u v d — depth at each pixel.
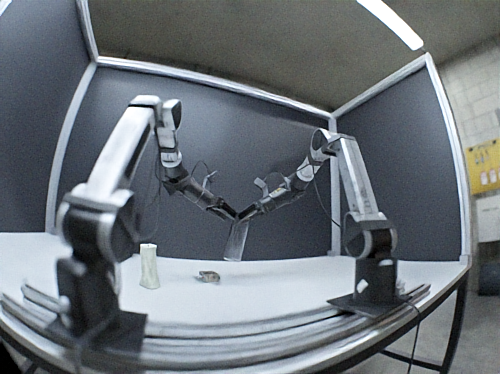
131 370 0.102
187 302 0.372
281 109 1.363
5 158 0.196
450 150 0.761
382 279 0.326
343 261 1.050
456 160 0.700
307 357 0.207
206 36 2.132
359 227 0.360
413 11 1.633
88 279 0.123
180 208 0.923
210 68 2.675
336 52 2.448
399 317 0.304
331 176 1.436
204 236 0.950
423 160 0.886
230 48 2.376
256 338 0.254
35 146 0.395
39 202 0.437
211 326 0.243
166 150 0.456
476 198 1.775
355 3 1.698
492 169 1.612
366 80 2.948
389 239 0.367
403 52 2.276
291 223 1.208
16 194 0.266
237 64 2.682
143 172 0.863
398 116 1.046
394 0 1.563
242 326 0.253
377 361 0.864
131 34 1.810
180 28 1.937
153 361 0.122
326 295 0.498
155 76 0.977
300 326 0.295
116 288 0.162
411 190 0.924
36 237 0.342
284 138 1.321
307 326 0.299
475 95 1.852
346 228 0.396
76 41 0.504
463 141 2.007
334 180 1.402
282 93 3.288
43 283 0.150
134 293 0.334
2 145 0.172
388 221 0.393
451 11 1.451
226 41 2.252
